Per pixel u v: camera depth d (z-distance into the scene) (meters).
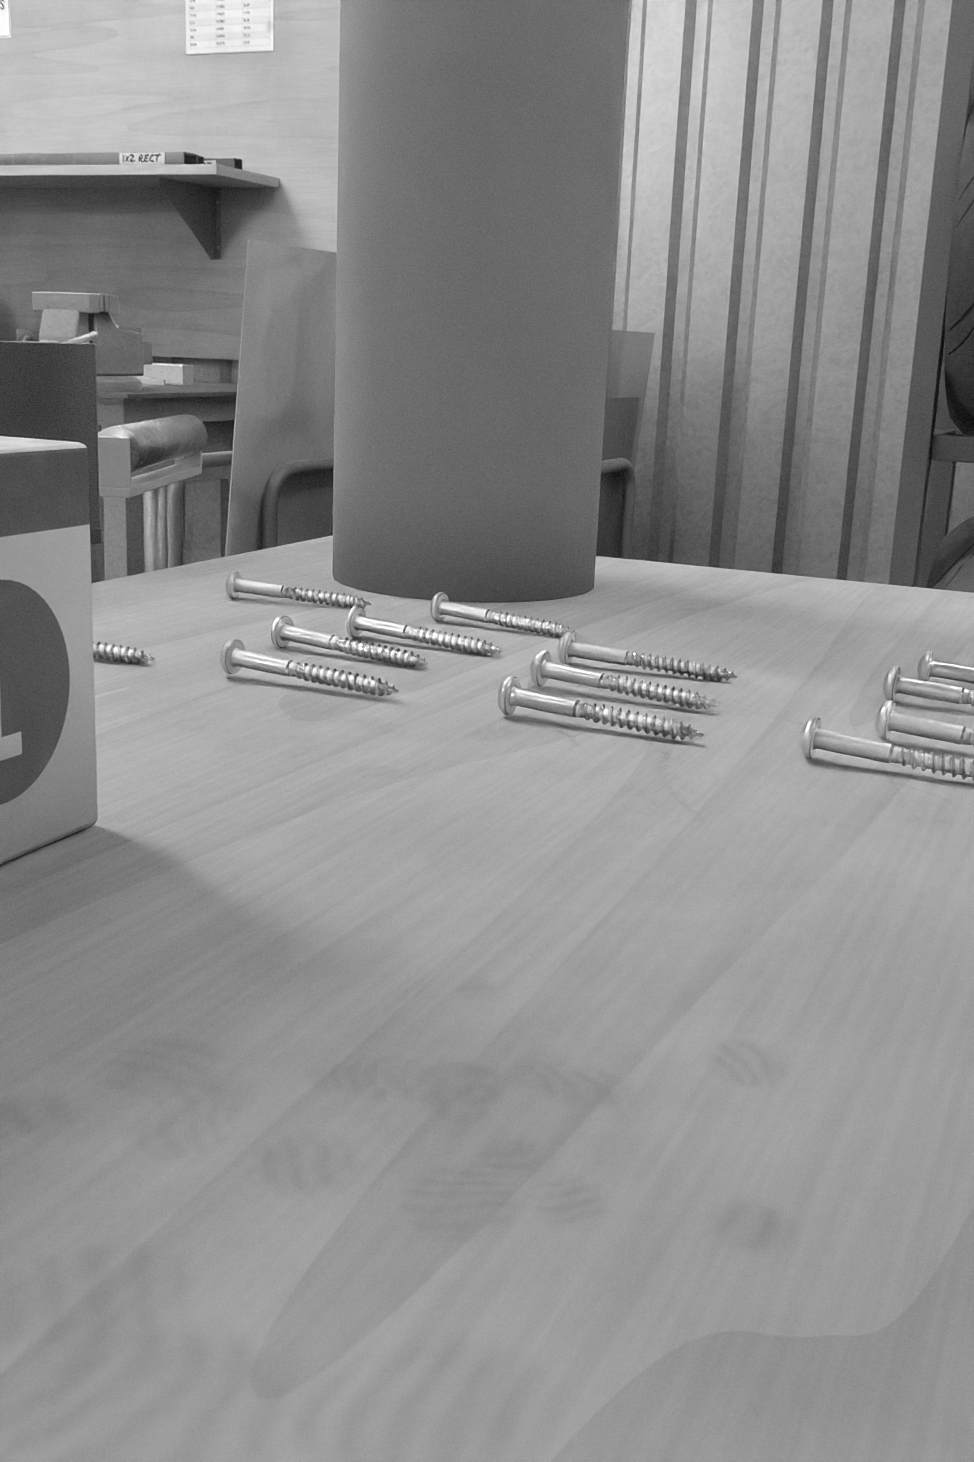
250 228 3.229
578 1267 0.183
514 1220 0.192
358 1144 0.209
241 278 3.263
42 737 0.315
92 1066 0.227
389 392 0.635
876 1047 0.245
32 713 0.311
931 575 2.406
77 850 0.321
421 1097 0.222
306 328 2.381
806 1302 0.178
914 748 0.435
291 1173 0.201
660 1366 0.166
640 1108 0.222
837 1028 0.251
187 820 0.343
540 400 0.634
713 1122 0.219
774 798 0.380
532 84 0.599
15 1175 0.197
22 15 3.338
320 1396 0.159
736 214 2.888
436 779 0.384
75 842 0.326
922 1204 0.200
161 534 1.889
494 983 0.263
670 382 3.032
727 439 3.008
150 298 3.365
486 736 0.428
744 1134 0.216
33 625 0.307
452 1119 0.216
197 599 0.627
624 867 0.325
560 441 0.645
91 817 0.334
